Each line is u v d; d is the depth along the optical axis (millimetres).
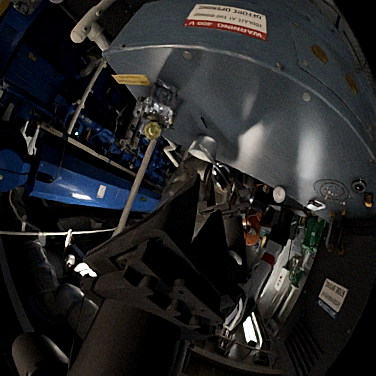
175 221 67
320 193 205
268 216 786
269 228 720
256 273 393
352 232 105
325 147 115
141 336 52
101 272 110
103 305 69
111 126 2124
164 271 58
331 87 63
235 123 244
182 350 77
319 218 1298
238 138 284
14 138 776
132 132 2001
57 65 1046
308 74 84
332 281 129
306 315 171
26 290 810
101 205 1810
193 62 168
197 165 1009
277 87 119
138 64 221
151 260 56
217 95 206
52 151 1070
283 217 428
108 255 80
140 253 56
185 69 189
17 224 1200
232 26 130
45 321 699
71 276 1355
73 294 933
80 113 1236
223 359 888
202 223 943
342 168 100
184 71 194
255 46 116
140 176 924
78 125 1340
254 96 159
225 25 135
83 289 83
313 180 198
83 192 1443
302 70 88
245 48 121
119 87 1770
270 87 127
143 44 179
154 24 188
